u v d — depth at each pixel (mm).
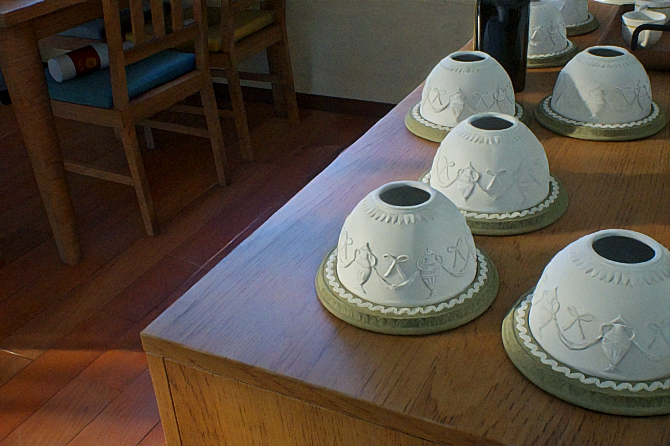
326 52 3098
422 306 552
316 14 3038
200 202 2551
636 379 471
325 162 2774
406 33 2900
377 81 3053
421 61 2925
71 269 2221
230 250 2264
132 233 2391
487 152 660
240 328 565
